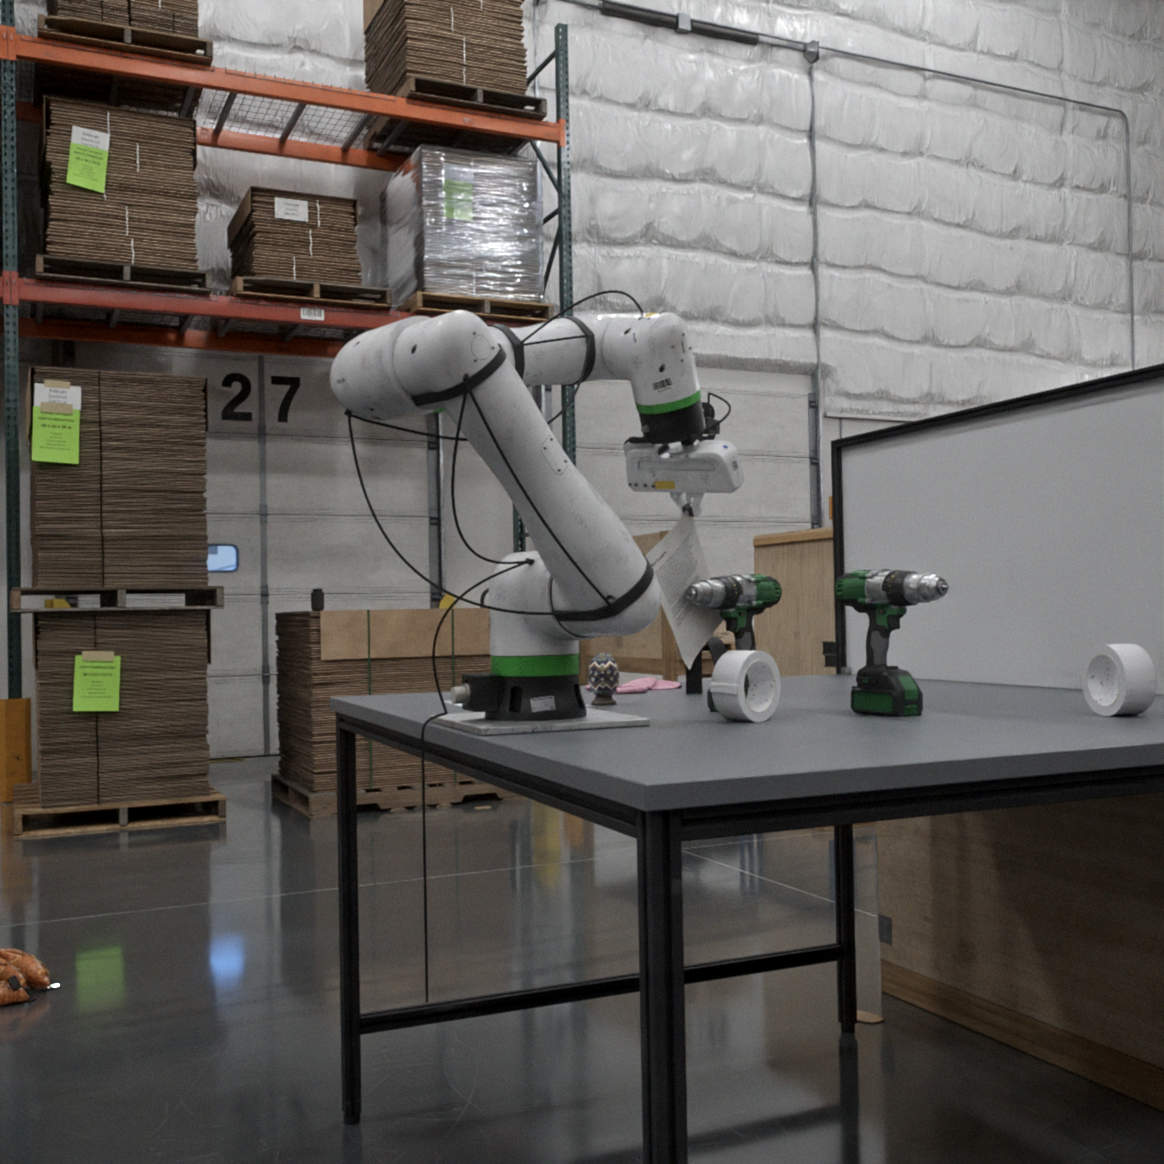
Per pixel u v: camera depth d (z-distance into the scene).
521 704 1.813
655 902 1.221
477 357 1.533
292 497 9.495
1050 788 1.435
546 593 1.759
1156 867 2.554
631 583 1.688
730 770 1.299
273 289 8.161
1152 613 2.235
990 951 2.994
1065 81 13.103
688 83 11.032
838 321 11.716
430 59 8.583
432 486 9.971
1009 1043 2.939
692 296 10.983
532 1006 2.722
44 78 8.026
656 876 1.222
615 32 10.771
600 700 2.236
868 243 11.890
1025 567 2.527
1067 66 13.098
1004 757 1.386
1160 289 13.555
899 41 12.085
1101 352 13.124
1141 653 1.812
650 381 1.874
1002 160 12.610
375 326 8.282
